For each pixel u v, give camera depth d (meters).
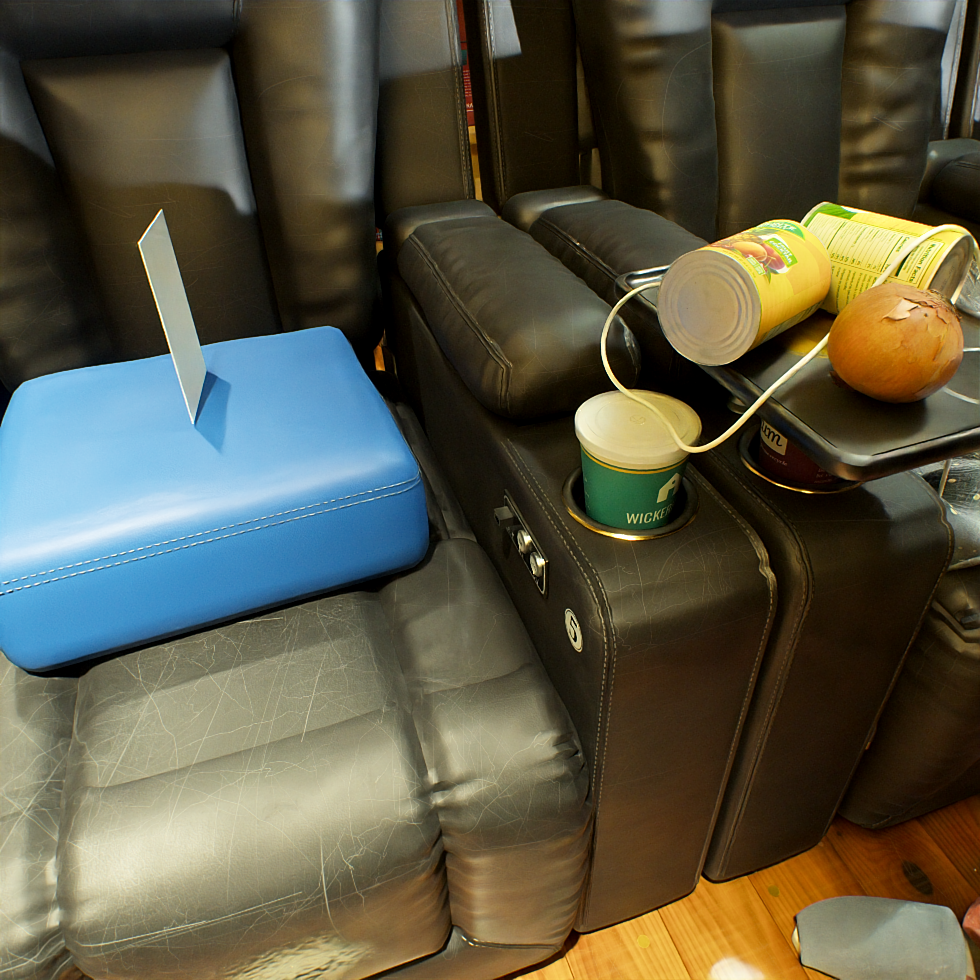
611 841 0.720
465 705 0.581
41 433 0.679
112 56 0.842
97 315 0.909
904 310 0.434
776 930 0.855
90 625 0.593
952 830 0.942
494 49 1.024
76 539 0.565
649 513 0.593
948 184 1.143
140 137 0.846
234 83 0.880
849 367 0.457
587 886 0.762
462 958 0.671
